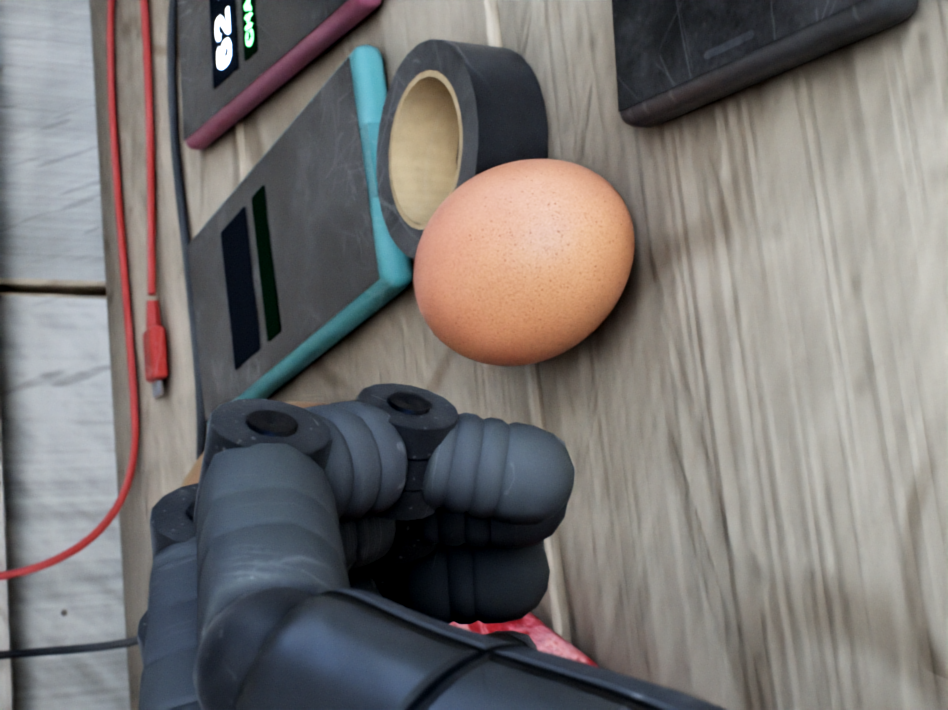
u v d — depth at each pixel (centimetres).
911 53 26.7
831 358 28.4
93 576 69.3
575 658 34.9
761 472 30.2
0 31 72.8
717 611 31.4
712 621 31.5
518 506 17.9
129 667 67.8
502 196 32.1
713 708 12.1
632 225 32.9
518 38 38.5
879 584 27.3
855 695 27.8
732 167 31.0
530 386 38.0
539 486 17.8
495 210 32.0
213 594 13.8
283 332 49.3
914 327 26.6
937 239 26.2
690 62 30.4
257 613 13.2
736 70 29.3
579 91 36.0
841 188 28.2
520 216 31.7
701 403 31.9
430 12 42.7
